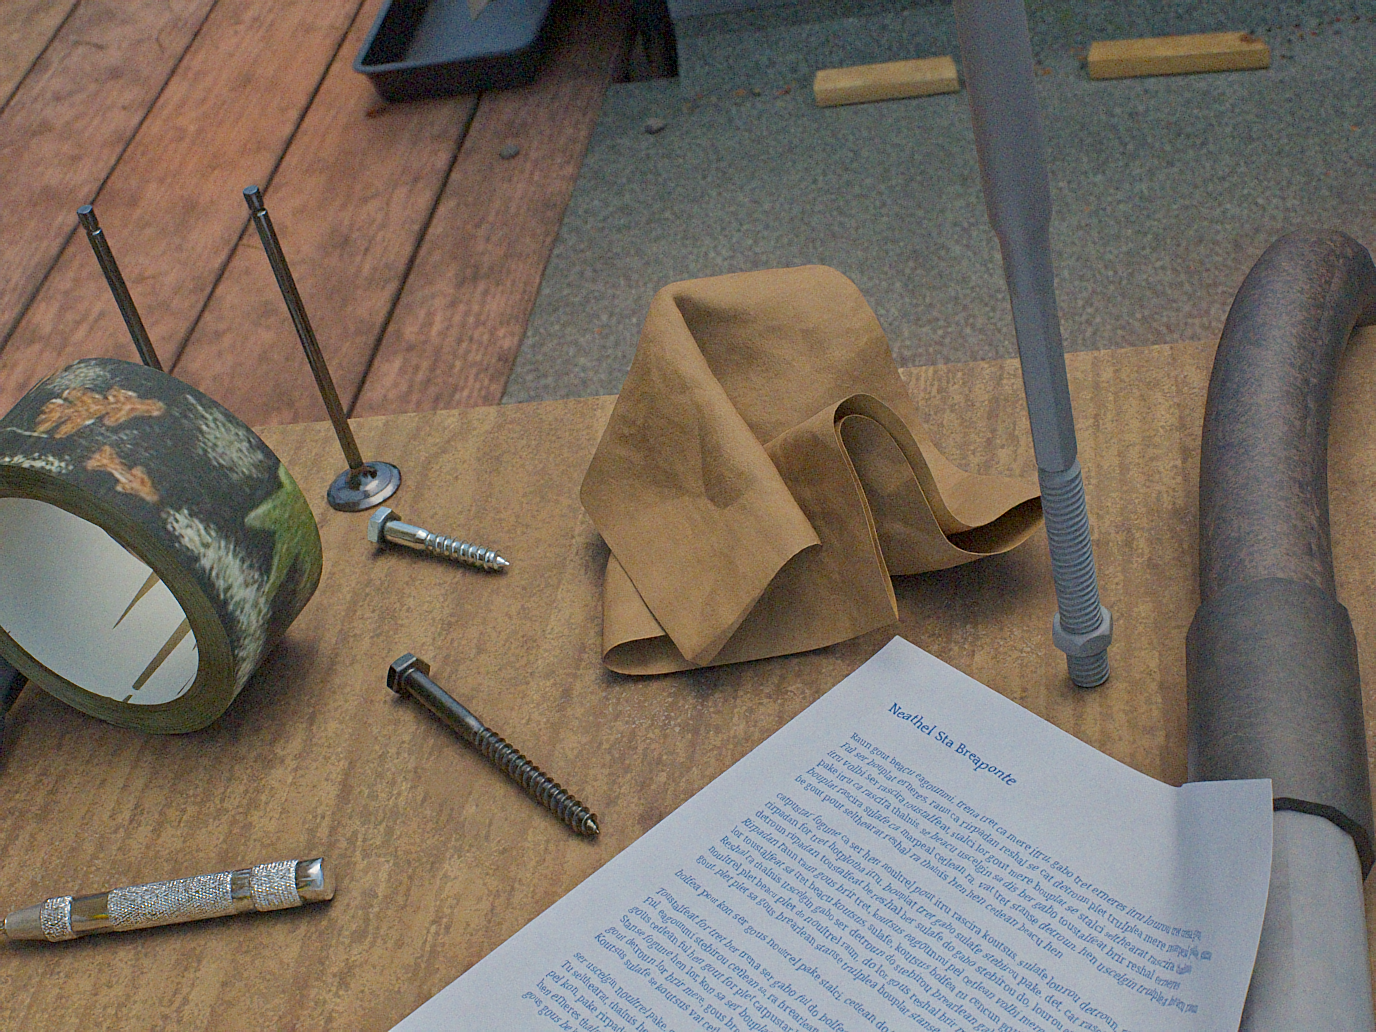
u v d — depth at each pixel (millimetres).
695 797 685
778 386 766
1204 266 2239
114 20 3243
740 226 2476
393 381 2385
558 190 2614
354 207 2685
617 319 2387
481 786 710
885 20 2672
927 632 720
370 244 2611
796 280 775
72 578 780
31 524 769
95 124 3001
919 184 2465
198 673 728
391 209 2662
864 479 725
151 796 739
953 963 617
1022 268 595
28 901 714
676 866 665
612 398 854
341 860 698
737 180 2552
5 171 2951
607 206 2568
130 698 758
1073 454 638
